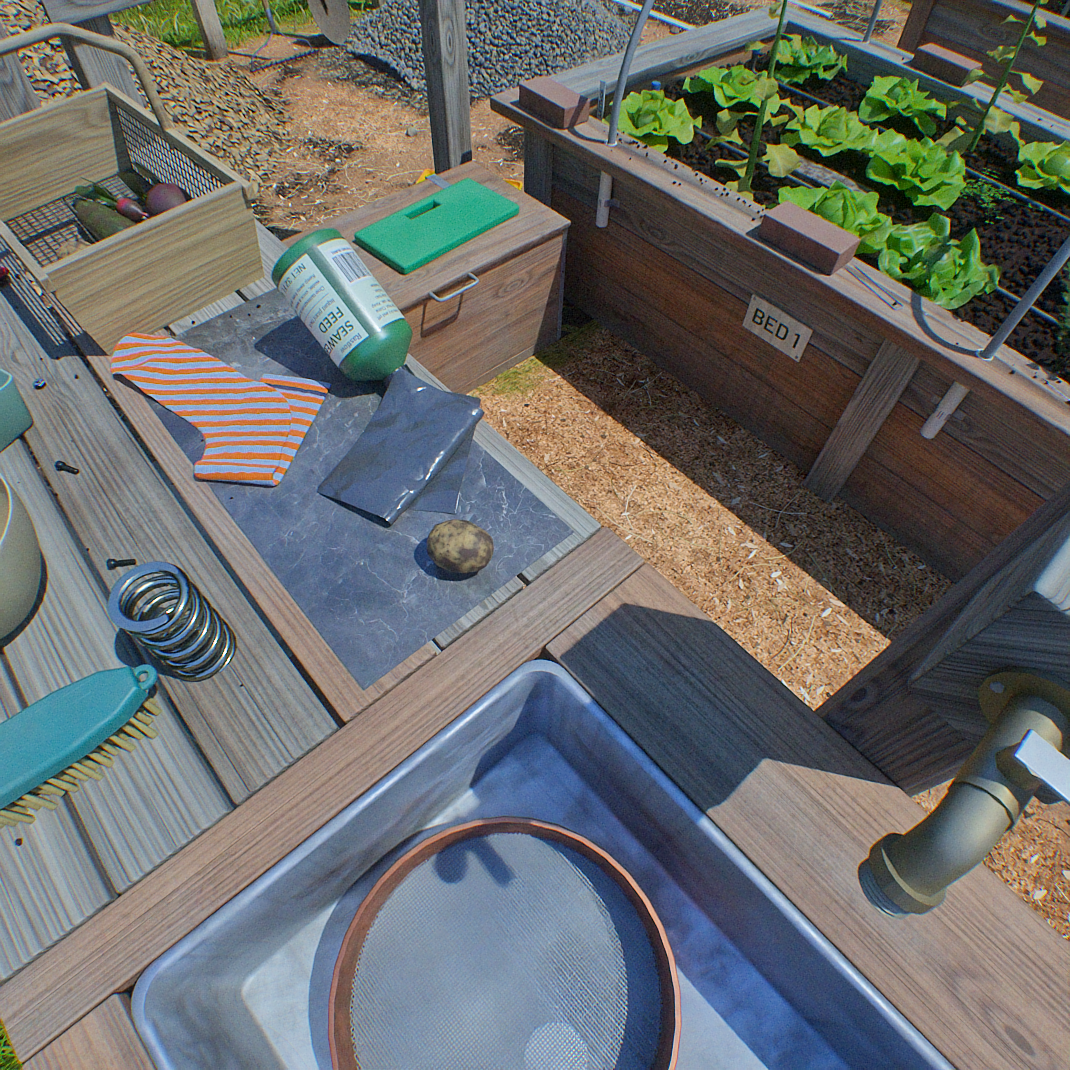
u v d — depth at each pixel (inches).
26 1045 16.79
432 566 25.63
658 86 74.13
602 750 23.98
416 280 63.12
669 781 21.36
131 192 40.00
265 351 32.10
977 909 19.33
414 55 123.60
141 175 41.41
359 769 21.40
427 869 26.61
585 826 27.68
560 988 23.91
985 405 52.40
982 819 9.57
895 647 20.22
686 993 24.35
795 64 81.74
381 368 29.06
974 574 17.17
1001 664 11.08
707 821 20.68
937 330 50.78
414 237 65.31
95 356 31.86
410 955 24.42
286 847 20.02
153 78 95.60
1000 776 9.85
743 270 63.47
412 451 27.92
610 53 130.97
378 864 26.51
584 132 66.74
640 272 74.24
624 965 24.85
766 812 20.92
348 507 27.07
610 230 74.02
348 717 22.37
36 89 85.51
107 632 23.79
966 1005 17.91
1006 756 9.83
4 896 18.85
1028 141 75.12
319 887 23.02
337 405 30.19
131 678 20.20
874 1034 19.09
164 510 26.85
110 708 19.60
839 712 21.83
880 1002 17.92
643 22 57.08
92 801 20.52
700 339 73.23
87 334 32.76
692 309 71.44
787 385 67.32
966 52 109.17
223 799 20.84
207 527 26.43
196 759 21.42
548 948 24.67
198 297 33.43
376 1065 22.44
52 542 25.86
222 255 32.96
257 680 22.97
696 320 71.91
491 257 65.49
